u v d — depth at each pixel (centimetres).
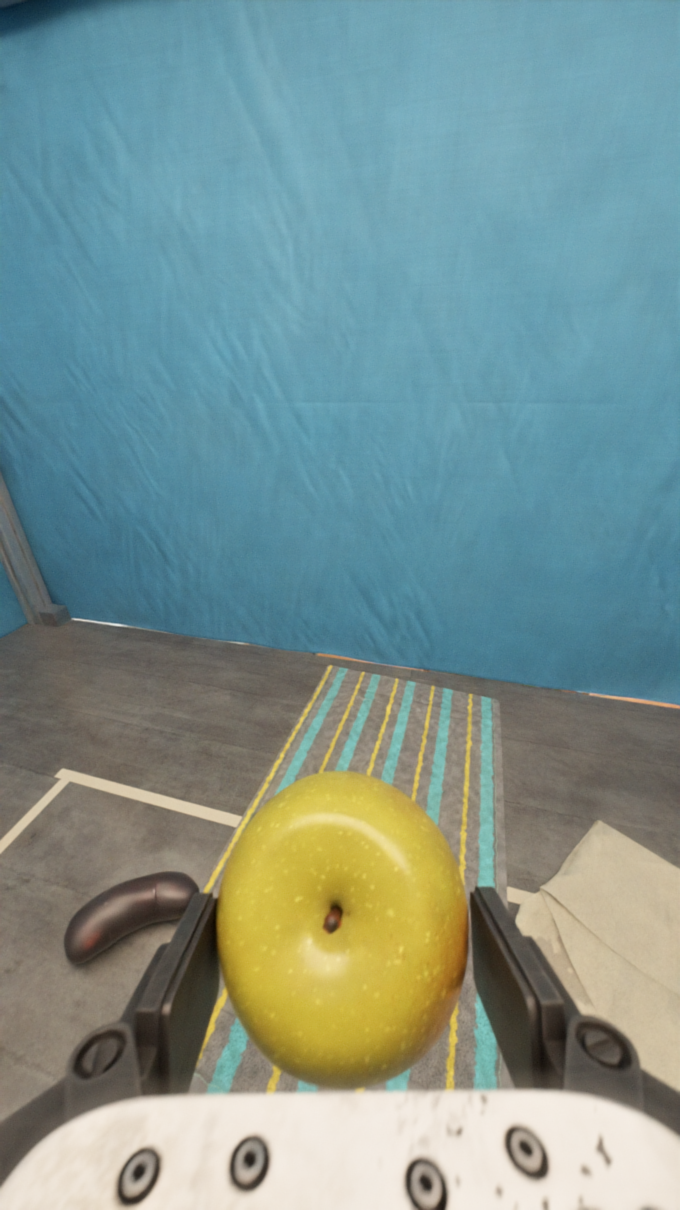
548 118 36.0
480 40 34.7
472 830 43.4
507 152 37.7
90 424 62.4
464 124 37.4
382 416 51.4
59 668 69.9
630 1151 5.1
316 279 46.4
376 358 48.5
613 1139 5.2
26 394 62.6
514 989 9.1
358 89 38.2
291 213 43.8
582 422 46.4
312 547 63.4
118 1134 5.4
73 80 42.7
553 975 9.7
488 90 36.1
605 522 50.9
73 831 43.9
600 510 50.4
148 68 40.9
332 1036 9.2
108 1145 5.3
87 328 55.4
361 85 38.0
